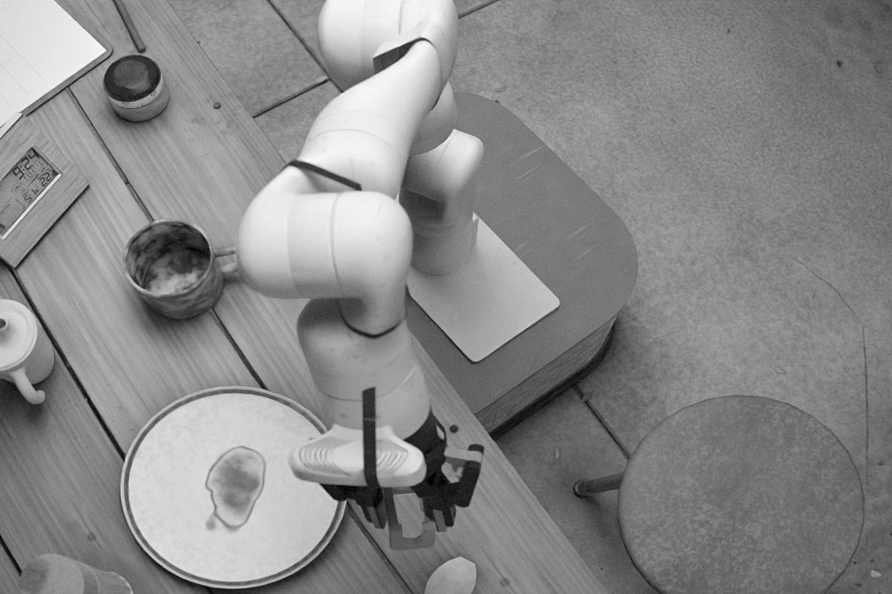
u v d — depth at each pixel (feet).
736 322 6.399
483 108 5.732
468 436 3.693
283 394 3.731
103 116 4.076
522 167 5.622
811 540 4.490
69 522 3.570
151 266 3.856
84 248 3.899
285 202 2.355
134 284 3.572
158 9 4.240
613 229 5.517
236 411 3.670
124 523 3.574
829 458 4.608
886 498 6.055
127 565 3.527
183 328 3.805
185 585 3.510
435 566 3.547
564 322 5.353
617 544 5.966
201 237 3.699
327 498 3.572
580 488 5.959
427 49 2.919
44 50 4.157
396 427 2.680
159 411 3.642
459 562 3.525
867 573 5.910
